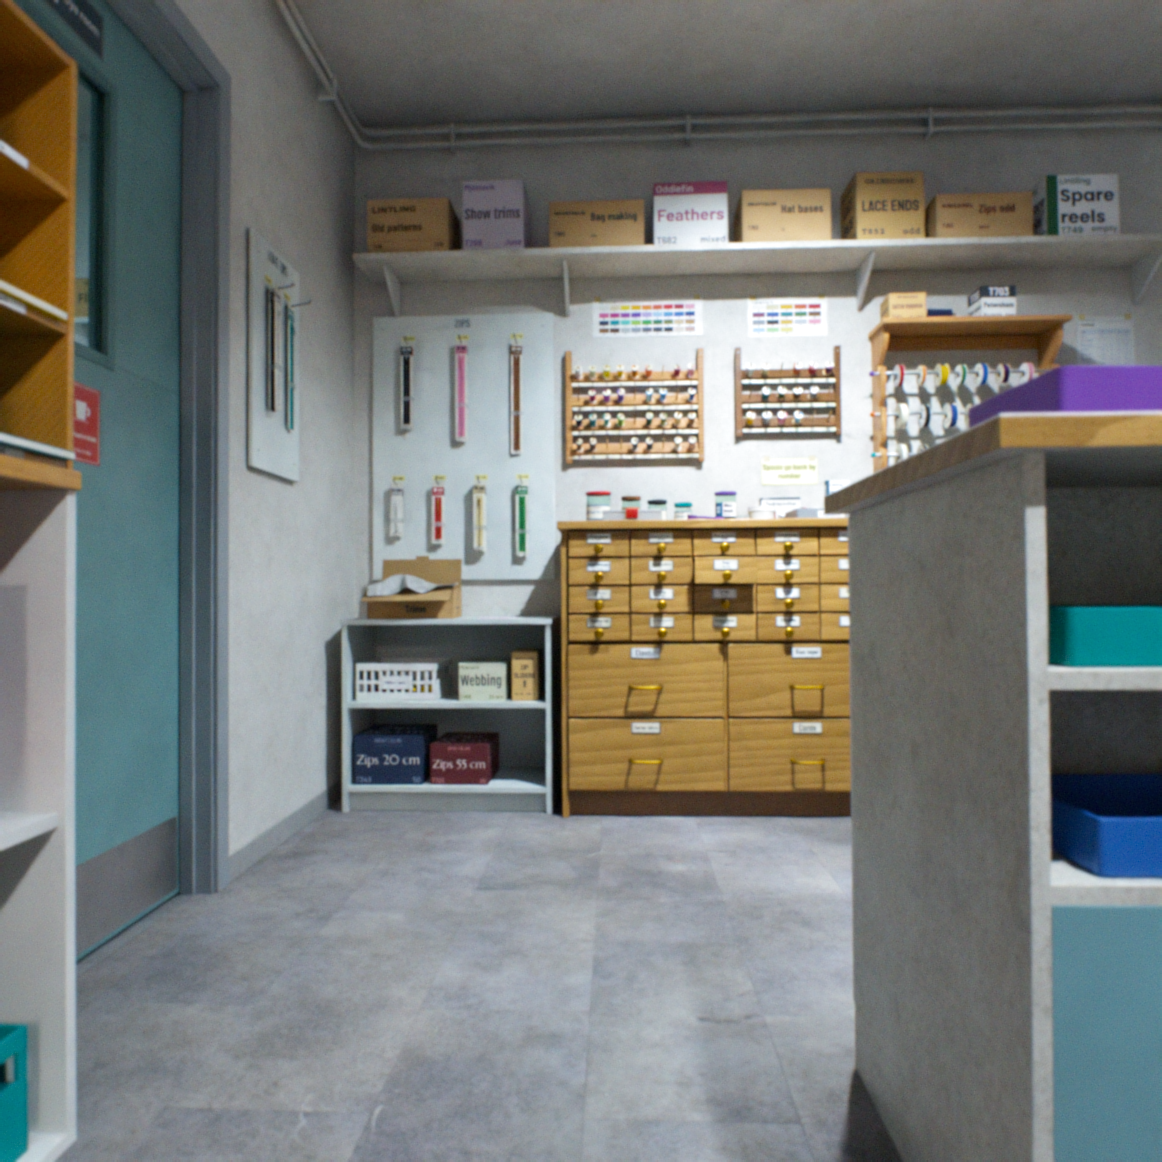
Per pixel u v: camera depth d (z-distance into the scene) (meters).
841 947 1.749
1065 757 1.010
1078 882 0.751
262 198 2.416
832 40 2.775
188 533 2.092
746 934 1.820
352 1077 1.286
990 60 2.880
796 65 2.908
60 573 1.026
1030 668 0.749
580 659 2.781
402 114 3.194
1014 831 0.776
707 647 2.761
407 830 2.645
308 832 2.627
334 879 2.191
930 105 3.151
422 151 3.267
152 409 1.978
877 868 1.189
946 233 2.933
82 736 1.708
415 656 3.216
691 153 3.213
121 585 1.849
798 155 3.192
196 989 1.577
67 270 1.039
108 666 1.798
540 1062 1.326
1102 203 2.911
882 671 1.162
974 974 0.865
